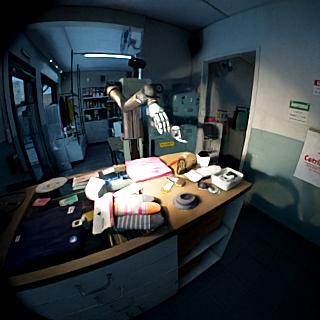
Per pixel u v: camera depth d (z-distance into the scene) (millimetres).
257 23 1014
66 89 3126
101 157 3199
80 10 742
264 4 832
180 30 1654
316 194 1058
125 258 320
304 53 807
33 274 157
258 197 1672
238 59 2672
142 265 379
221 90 2740
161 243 394
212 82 2507
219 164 3231
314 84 851
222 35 1429
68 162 2412
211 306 716
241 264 1053
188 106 2053
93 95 3728
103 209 407
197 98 2095
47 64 1709
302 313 527
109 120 4562
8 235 201
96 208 414
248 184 687
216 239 794
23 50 725
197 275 882
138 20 1231
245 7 972
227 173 700
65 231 294
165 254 435
